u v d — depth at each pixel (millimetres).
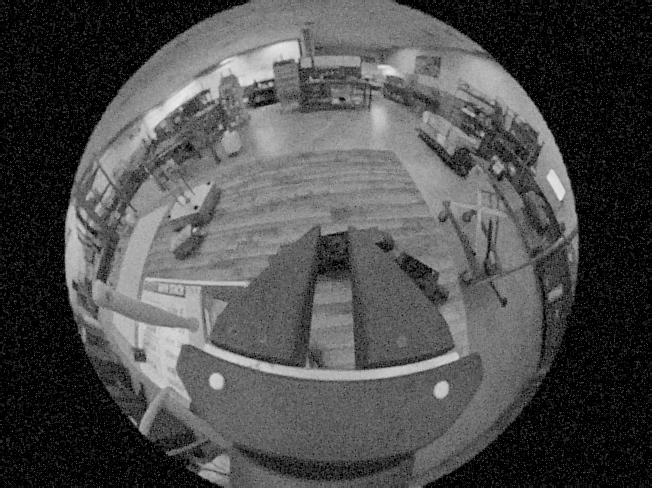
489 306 852
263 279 75
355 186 360
